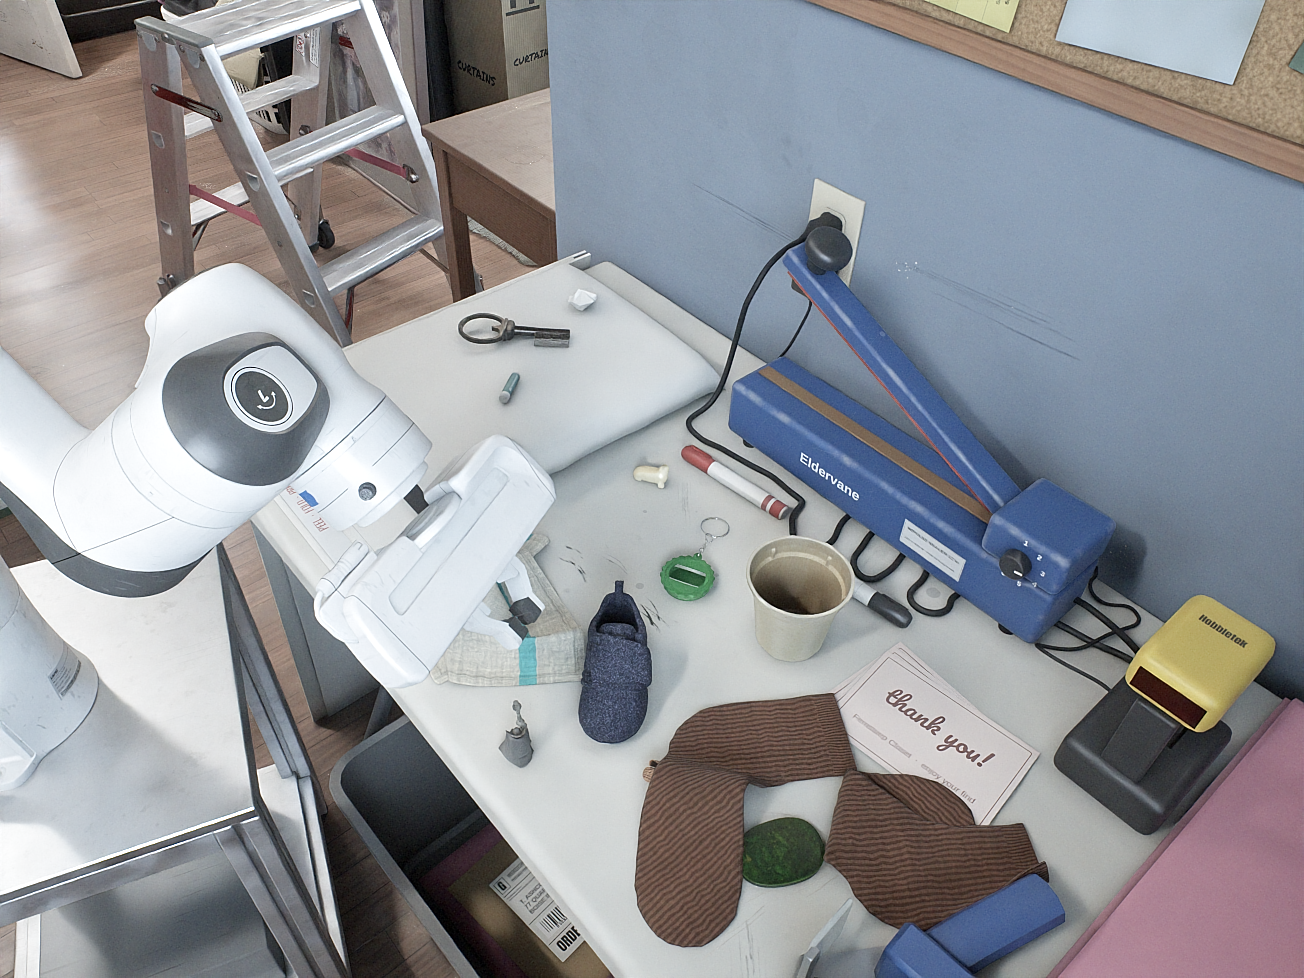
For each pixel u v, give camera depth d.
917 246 0.997
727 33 1.065
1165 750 0.777
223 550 1.146
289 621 1.442
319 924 1.096
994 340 0.976
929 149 0.936
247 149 1.927
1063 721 0.847
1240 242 0.760
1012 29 0.811
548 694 0.851
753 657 0.886
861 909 0.724
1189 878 0.736
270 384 0.560
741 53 1.062
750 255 1.195
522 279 1.302
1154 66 0.740
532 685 0.857
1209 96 0.721
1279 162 0.698
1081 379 0.921
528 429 1.024
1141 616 0.934
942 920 0.711
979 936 0.671
